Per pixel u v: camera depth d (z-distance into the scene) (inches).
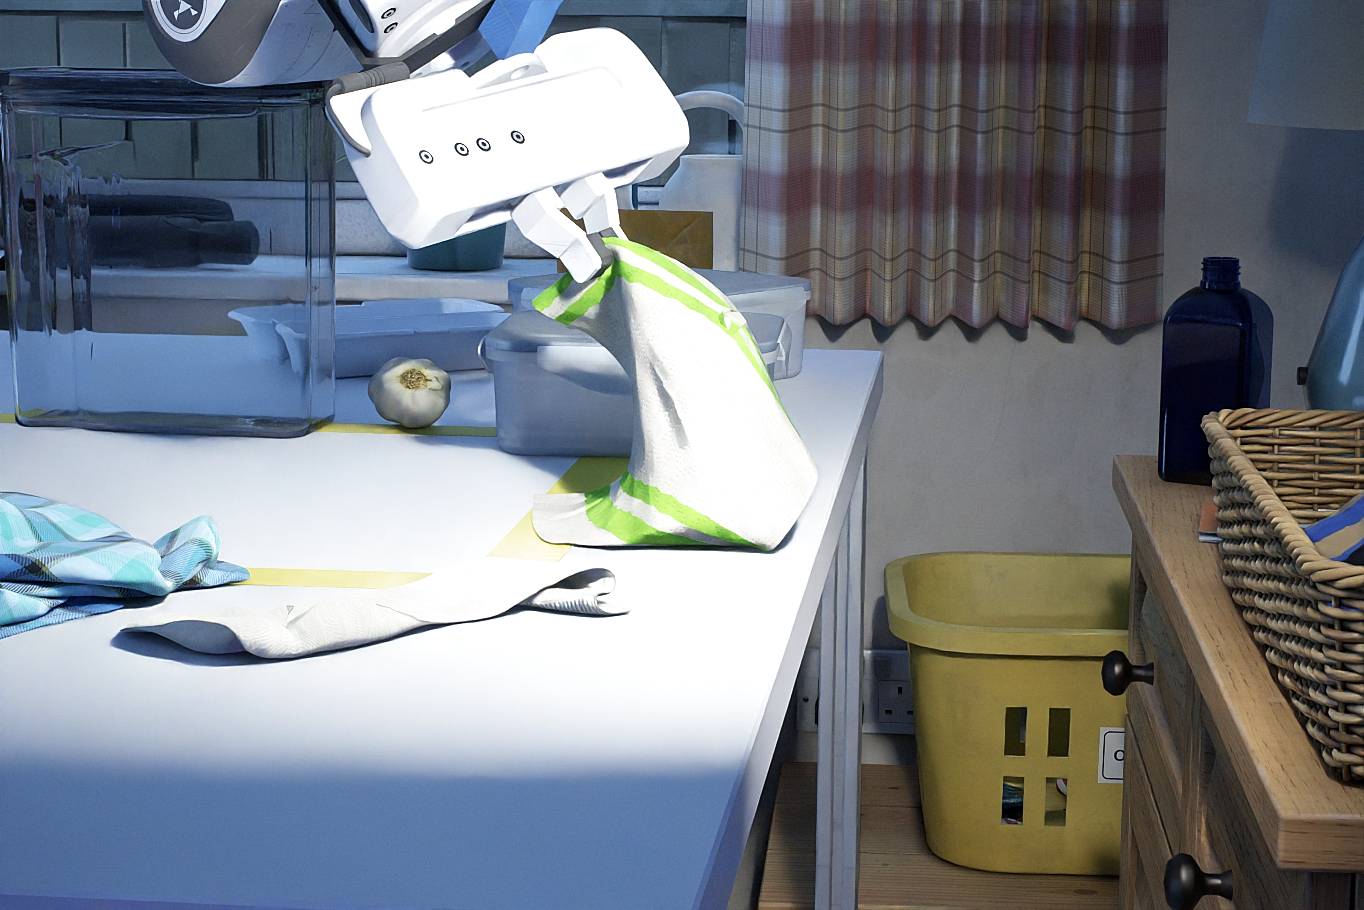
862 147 100.42
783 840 93.35
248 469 57.53
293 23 54.53
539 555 48.85
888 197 98.22
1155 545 65.59
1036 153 100.32
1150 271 100.20
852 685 78.16
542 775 35.03
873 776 101.16
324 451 59.89
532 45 52.57
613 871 31.19
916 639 88.35
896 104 97.76
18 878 30.76
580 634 42.83
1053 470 104.03
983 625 99.29
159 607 44.46
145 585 44.00
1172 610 61.03
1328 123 69.09
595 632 42.97
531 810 33.51
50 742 36.37
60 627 43.00
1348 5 68.81
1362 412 60.84
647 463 50.20
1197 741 60.52
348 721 37.56
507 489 55.44
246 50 54.32
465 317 75.16
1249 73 100.95
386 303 77.58
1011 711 99.42
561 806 33.69
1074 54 96.90
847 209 98.81
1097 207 100.34
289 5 53.93
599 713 38.09
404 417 62.55
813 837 93.71
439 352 72.34
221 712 37.97
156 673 40.13
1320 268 101.94
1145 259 99.76
